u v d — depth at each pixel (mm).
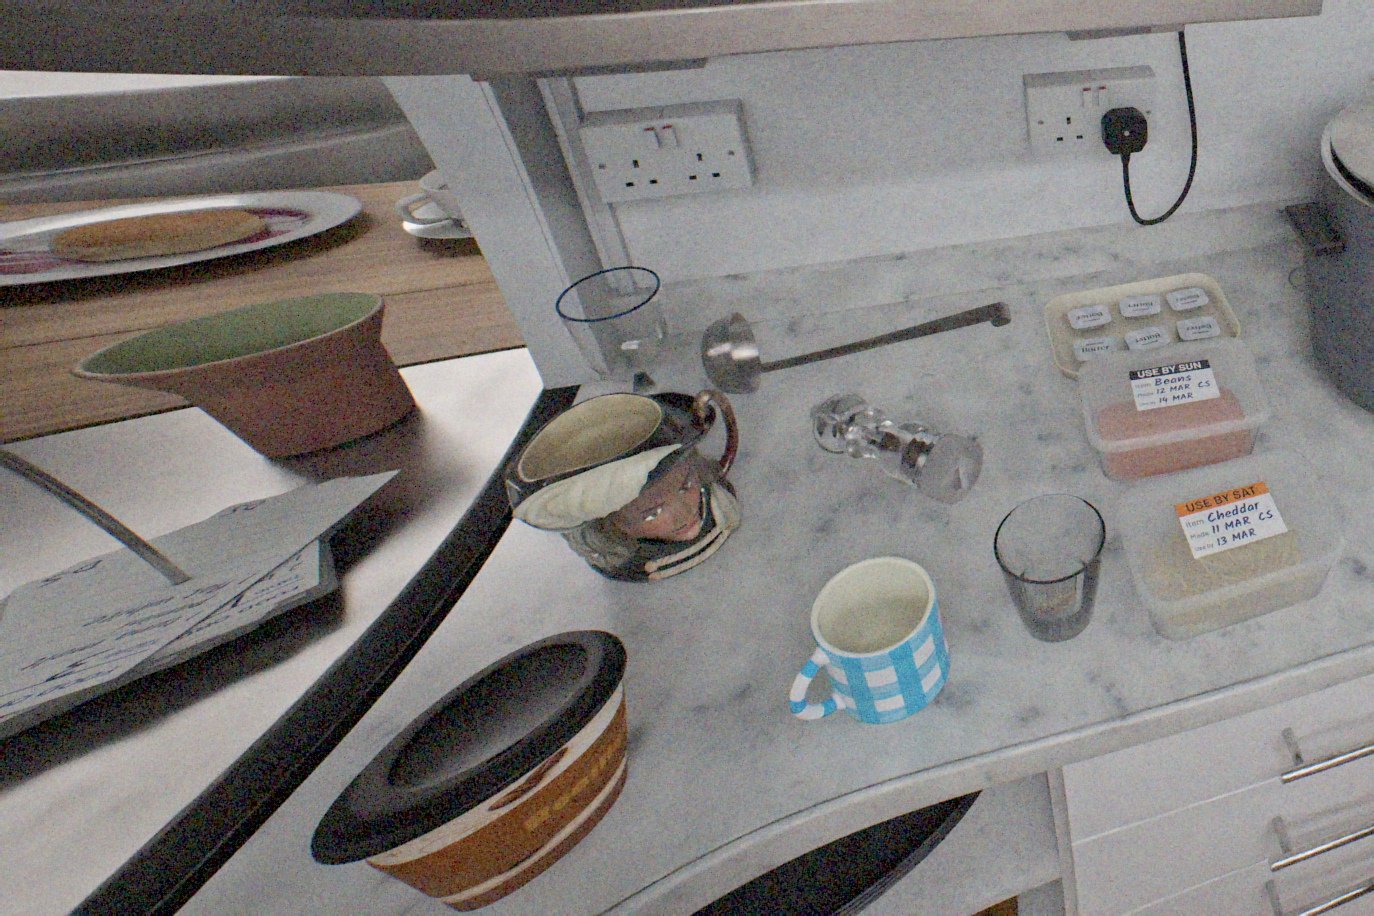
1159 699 699
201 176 1332
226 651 739
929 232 1096
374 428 882
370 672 738
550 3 486
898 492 857
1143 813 791
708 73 927
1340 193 879
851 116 1000
